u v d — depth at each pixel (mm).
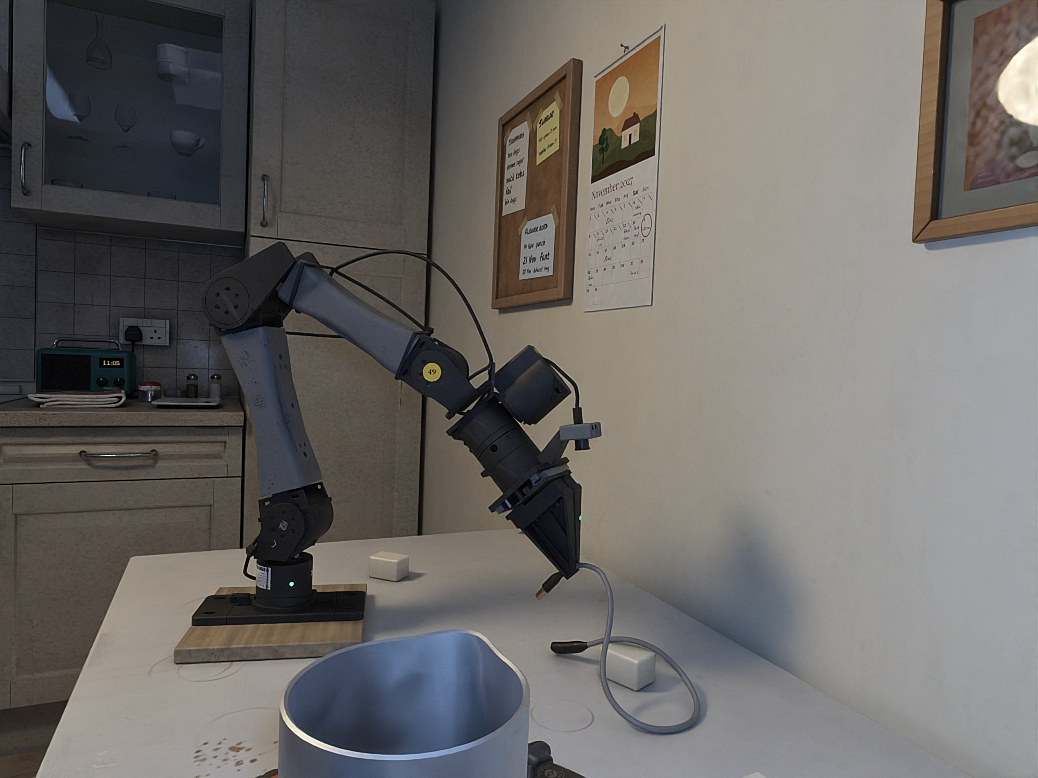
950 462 601
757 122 828
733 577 850
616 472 1105
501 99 1600
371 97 1987
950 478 601
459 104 1887
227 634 737
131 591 901
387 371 2050
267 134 1874
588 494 1186
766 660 765
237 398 2372
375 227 2010
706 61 918
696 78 937
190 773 520
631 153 1079
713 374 892
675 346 968
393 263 2038
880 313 668
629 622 862
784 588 774
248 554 758
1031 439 542
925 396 624
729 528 859
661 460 993
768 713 646
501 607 897
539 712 631
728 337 867
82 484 1735
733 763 562
